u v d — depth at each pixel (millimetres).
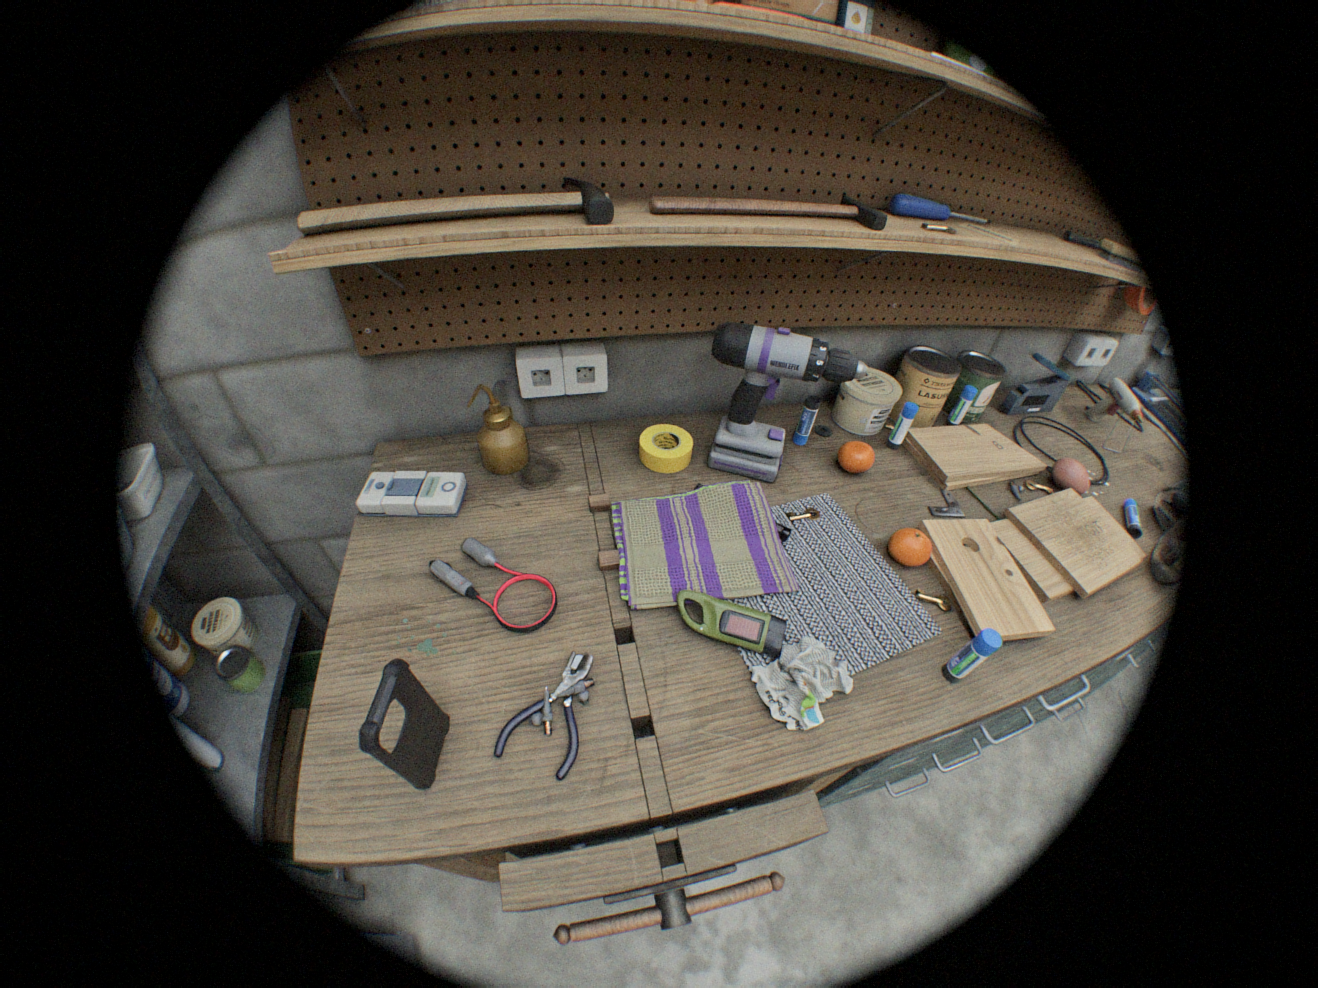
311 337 657
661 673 537
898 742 488
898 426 831
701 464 802
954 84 454
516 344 750
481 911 957
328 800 410
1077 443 926
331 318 646
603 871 394
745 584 612
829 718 507
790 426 895
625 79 495
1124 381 1189
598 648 555
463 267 606
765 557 646
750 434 746
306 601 1008
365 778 431
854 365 623
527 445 813
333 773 430
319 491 855
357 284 585
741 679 536
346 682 500
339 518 914
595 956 909
